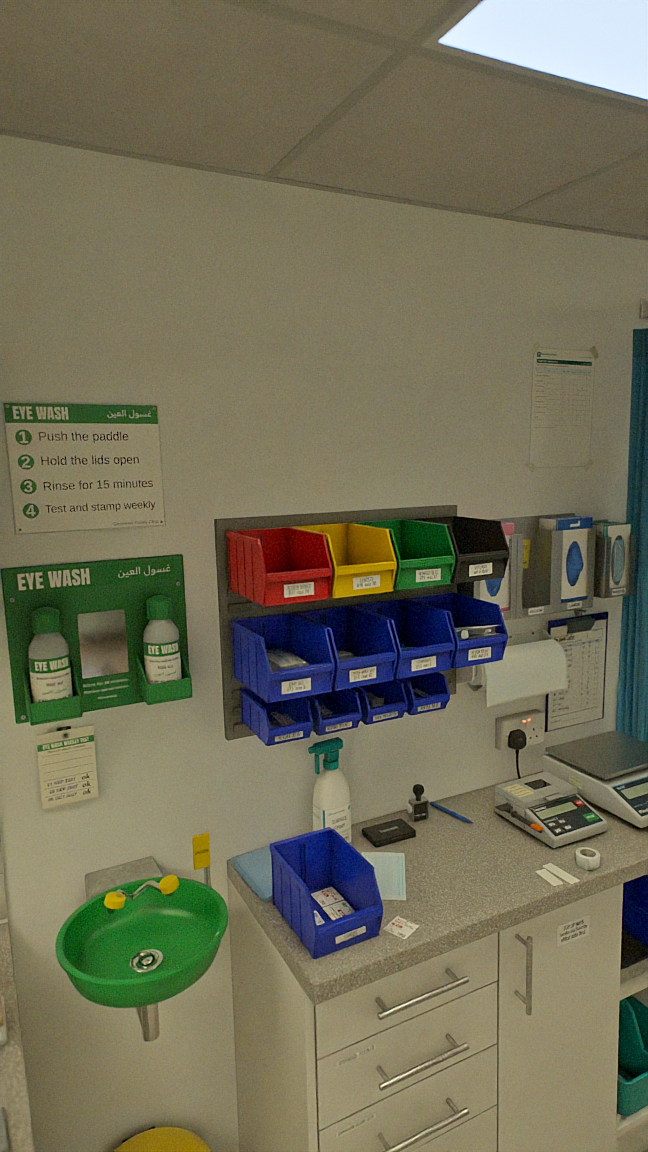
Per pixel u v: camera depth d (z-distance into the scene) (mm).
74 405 1362
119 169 1348
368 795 1802
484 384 1791
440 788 1906
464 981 1409
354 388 1629
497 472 1847
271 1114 1520
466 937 1400
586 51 1046
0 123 1223
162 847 1571
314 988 1252
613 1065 1724
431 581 1530
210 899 1416
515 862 1607
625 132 1311
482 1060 1522
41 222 1302
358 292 1601
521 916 1461
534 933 1544
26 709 1385
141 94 1132
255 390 1524
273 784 1675
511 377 1825
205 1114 1713
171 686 1433
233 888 1614
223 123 1229
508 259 1771
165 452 1455
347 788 1653
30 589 1368
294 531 1533
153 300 1406
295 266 1527
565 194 1605
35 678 1336
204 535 1516
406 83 1116
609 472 2027
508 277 1779
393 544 1486
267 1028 1492
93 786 1465
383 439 1681
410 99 1165
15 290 1297
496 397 1813
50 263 1317
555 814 1715
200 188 1418
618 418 2013
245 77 1088
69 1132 1566
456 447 1779
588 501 2006
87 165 1323
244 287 1483
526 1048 1579
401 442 1705
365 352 1629
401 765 1837
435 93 1148
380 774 1811
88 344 1363
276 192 1487
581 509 1998
